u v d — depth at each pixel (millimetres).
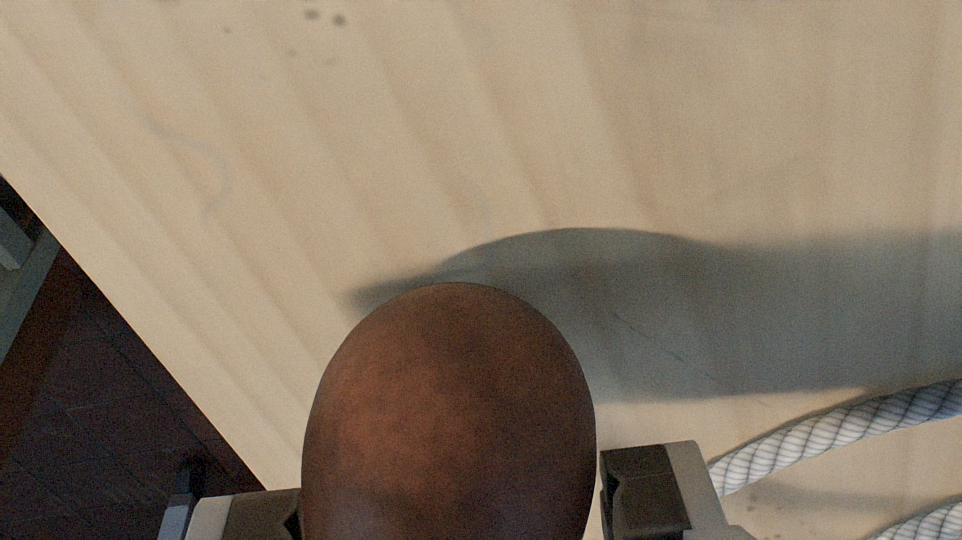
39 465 1556
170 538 1445
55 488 1609
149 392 1428
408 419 112
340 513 110
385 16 114
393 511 107
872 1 115
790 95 125
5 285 1044
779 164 134
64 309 1208
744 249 146
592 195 137
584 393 128
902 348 166
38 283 1074
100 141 126
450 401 114
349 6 113
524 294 152
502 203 137
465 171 133
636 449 131
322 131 126
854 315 159
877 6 116
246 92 121
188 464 1526
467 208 138
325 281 148
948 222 144
